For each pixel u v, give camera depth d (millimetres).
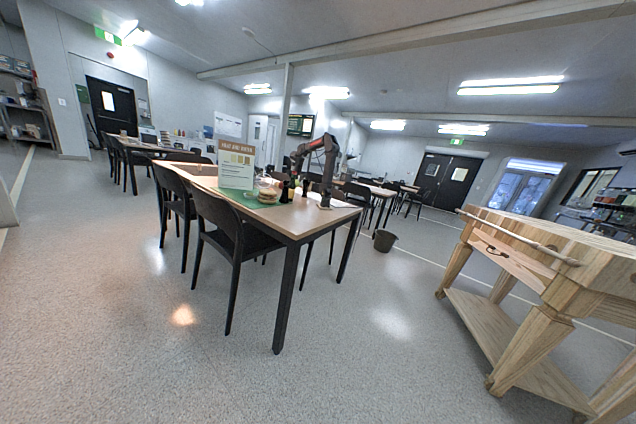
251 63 3490
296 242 672
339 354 951
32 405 598
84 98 4962
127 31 3280
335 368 882
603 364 1225
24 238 1314
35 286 987
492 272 2313
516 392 938
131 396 661
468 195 6346
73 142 3550
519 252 932
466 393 888
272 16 2196
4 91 4127
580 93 2481
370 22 1993
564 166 4586
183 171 1332
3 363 679
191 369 771
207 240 1031
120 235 1565
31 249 1229
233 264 853
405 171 7407
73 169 3053
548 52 1918
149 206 2235
